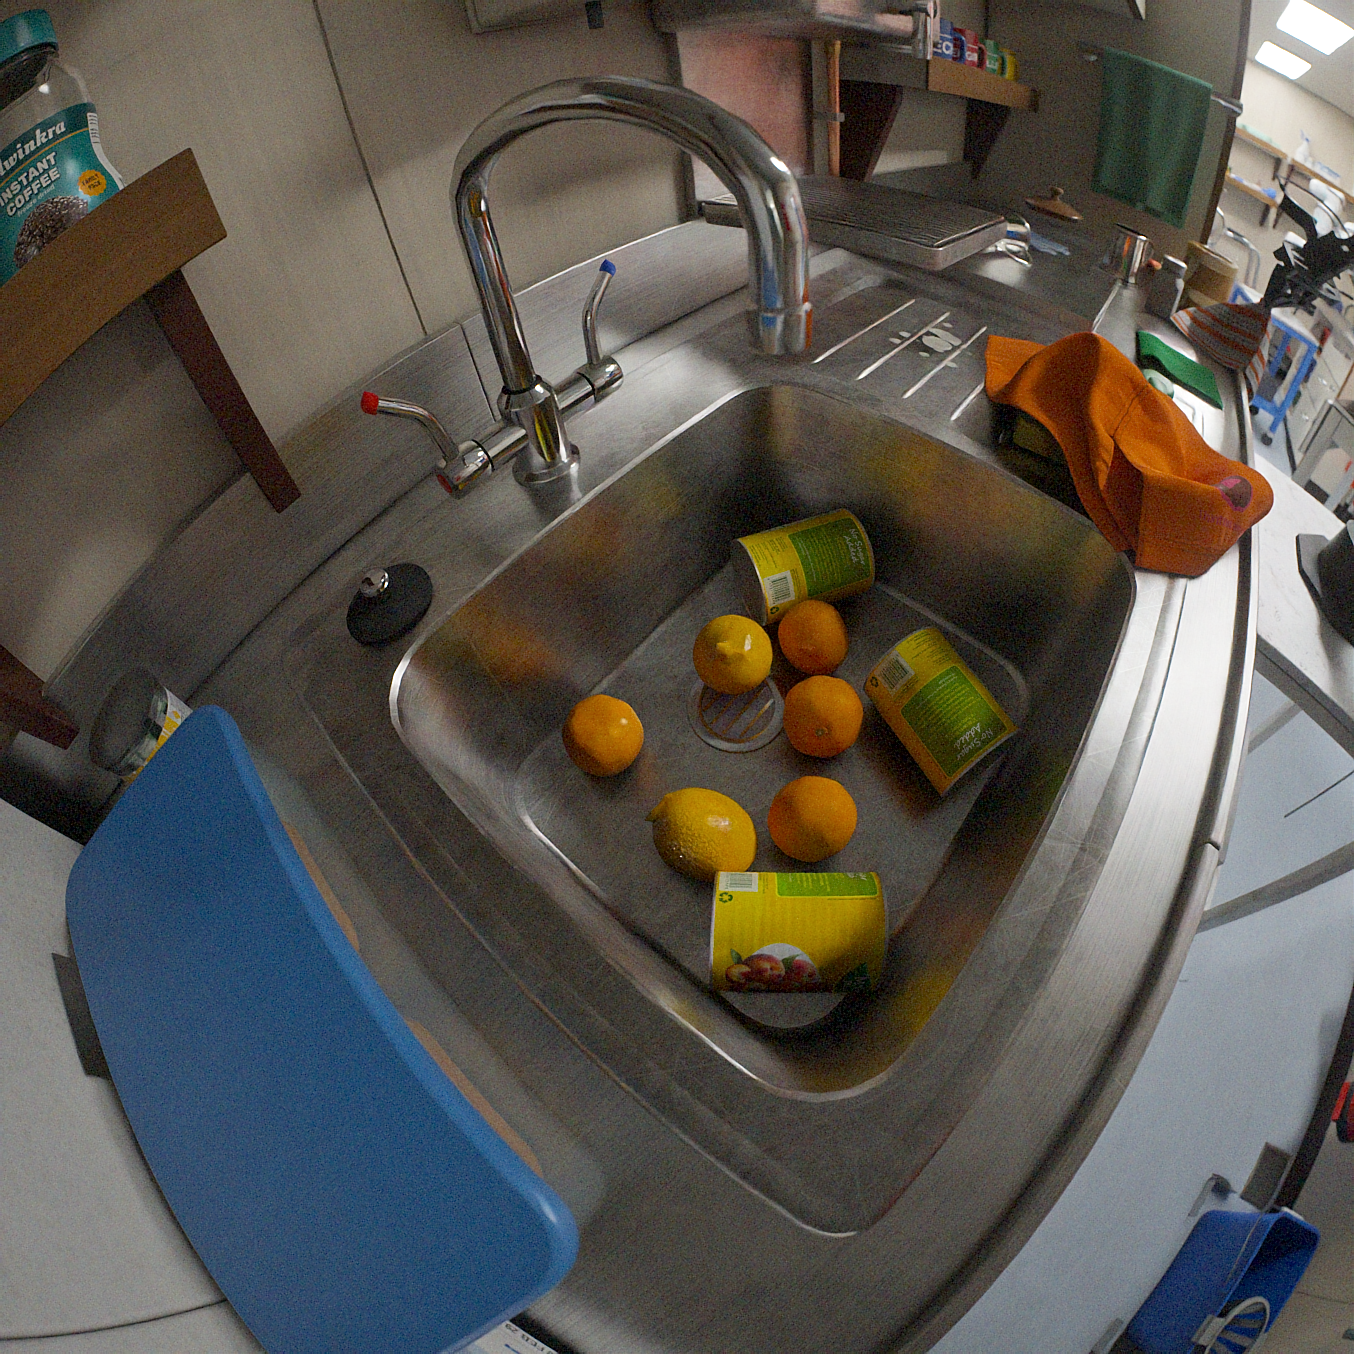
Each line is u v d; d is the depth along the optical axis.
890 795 0.417
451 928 0.242
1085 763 0.246
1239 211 1.627
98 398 0.195
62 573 0.224
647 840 0.420
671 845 0.361
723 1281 0.152
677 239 0.450
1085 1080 0.173
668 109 0.128
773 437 0.475
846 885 0.325
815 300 0.521
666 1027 0.211
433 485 0.411
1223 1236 0.422
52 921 0.183
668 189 0.426
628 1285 0.153
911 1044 0.198
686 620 0.518
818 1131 0.182
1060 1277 0.567
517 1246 0.110
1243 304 0.412
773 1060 0.260
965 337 0.480
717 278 0.520
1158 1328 0.355
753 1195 0.172
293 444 0.313
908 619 0.496
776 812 0.373
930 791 0.414
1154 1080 0.750
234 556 0.318
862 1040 0.256
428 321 0.357
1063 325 0.497
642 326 0.492
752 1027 0.342
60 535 0.212
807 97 0.425
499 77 0.249
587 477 0.387
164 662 0.304
